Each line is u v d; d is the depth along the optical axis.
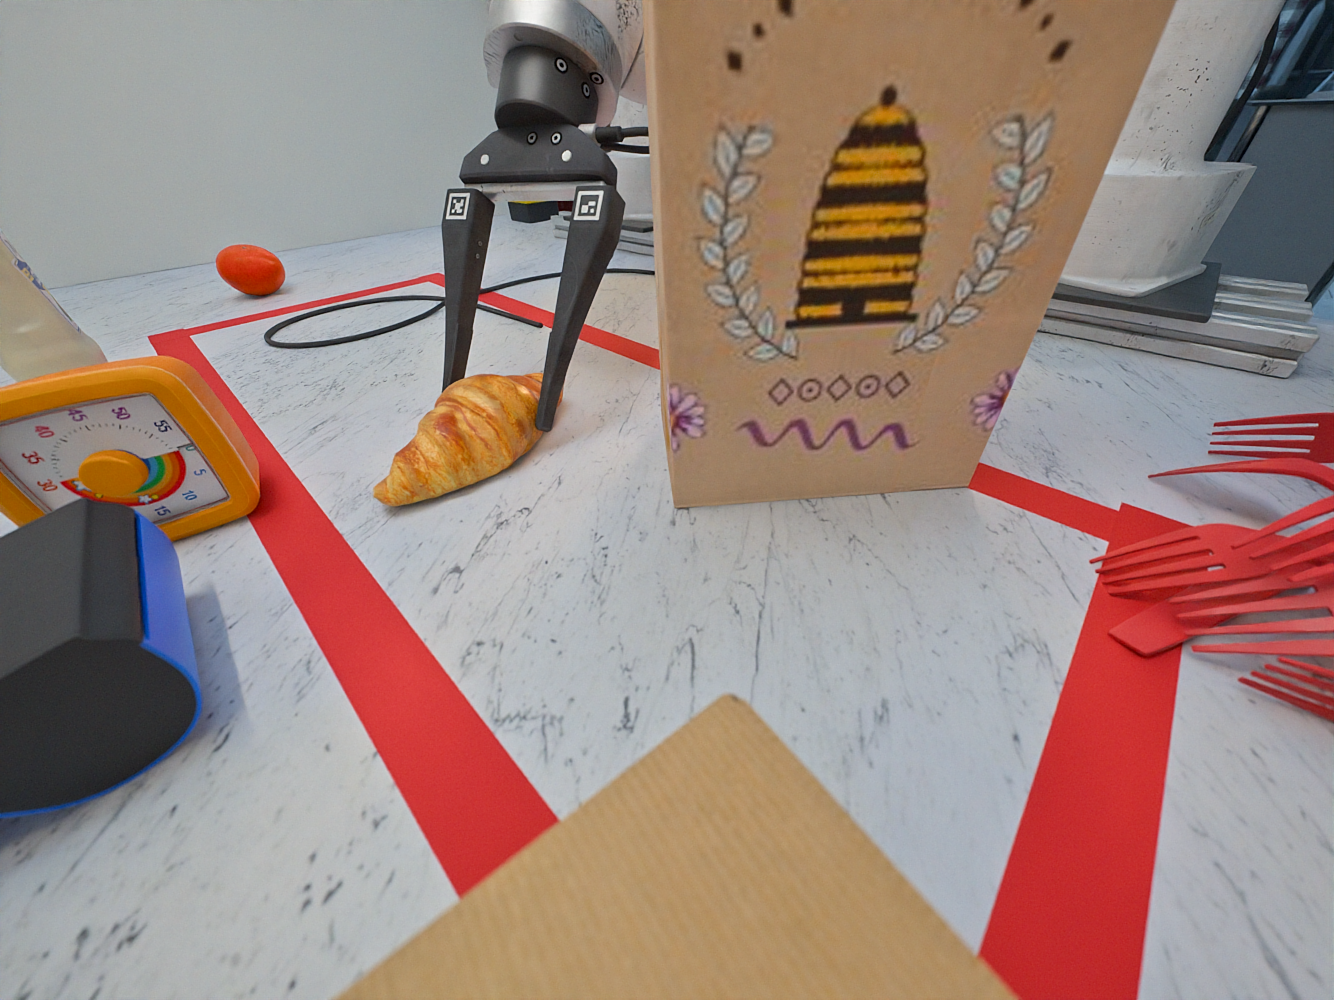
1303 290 0.383
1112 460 0.263
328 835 0.135
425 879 0.126
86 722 0.134
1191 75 0.320
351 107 0.763
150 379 0.202
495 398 0.260
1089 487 0.245
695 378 0.199
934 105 0.152
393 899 0.123
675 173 0.155
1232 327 0.335
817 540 0.221
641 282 0.567
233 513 0.238
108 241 0.642
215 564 0.220
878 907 0.077
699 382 0.200
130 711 0.140
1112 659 0.170
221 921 0.121
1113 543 0.214
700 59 0.139
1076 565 0.205
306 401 0.348
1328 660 0.167
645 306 0.496
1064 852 0.127
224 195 0.701
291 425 0.320
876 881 0.080
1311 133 1.428
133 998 0.111
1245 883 0.121
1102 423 0.293
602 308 0.495
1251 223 1.577
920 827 0.132
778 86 0.146
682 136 0.149
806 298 0.184
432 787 0.144
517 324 0.464
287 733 0.158
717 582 0.203
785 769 0.093
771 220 0.167
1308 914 0.116
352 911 0.122
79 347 0.306
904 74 0.147
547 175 0.272
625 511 0.241
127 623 0.136
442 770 0.147
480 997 0.070
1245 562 0.173
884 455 0.231
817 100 0.149
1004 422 0.297
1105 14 0.140
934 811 0.135
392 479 0.237
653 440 0.293
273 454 0.292
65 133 0.585
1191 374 0.341
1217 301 0.374
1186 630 0.170
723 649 0.178
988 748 0.148
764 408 0.210
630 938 0.075
